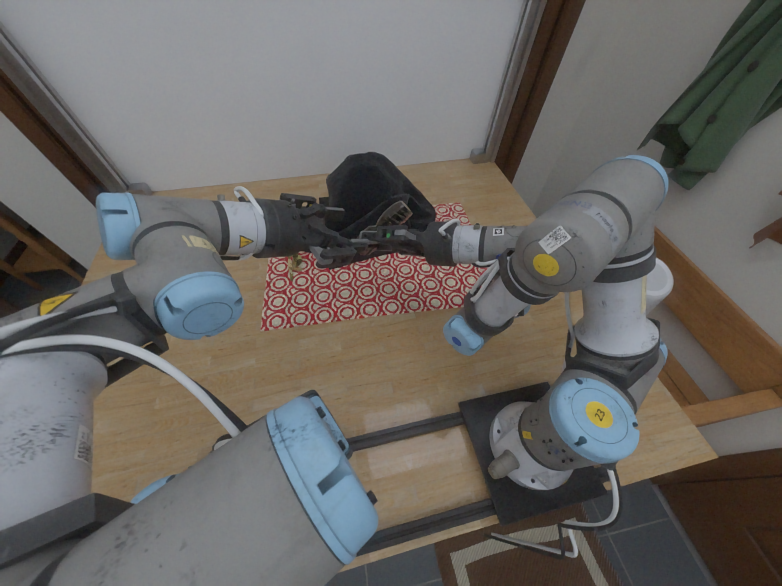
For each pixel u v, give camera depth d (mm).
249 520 109
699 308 935
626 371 379
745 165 820
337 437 337
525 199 1678
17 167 1086
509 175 1507
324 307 681
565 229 248
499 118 931
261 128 840
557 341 649
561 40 1073
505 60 841
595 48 1127
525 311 513
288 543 109
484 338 439
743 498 933
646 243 309
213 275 250
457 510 455
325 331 650
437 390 581
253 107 796
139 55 669
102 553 106
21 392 177
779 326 799
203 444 518
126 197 273
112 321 226
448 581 1029
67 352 203
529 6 727
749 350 831
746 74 678
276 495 113
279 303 685
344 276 735
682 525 1135
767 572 904
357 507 120
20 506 136
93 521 130
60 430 169
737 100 698
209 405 205
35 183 1139
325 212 481
